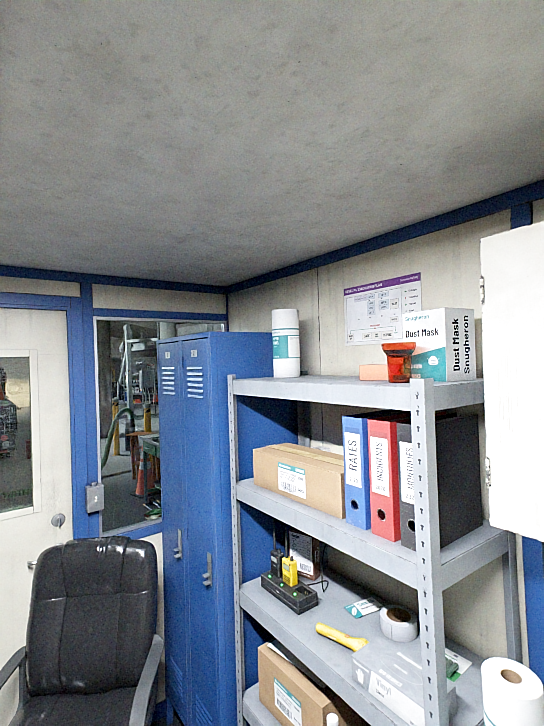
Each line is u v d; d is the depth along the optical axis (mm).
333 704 1396
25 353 1869
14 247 1555
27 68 637
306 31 578
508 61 656
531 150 942
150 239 1494
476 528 1171
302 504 1397
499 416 908
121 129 798
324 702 1384
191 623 1892
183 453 1923
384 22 569
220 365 1704
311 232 1469
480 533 1140
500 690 871
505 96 742
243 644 1699
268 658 1591
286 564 1599
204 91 694
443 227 1328
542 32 603
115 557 1762
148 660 1649
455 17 567
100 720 1599
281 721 1537
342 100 730
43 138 825
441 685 954
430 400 956
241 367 1765
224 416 1712
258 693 1679
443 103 752
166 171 973
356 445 1192
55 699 1693
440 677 952
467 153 940
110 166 943
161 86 680
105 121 772
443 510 1067
